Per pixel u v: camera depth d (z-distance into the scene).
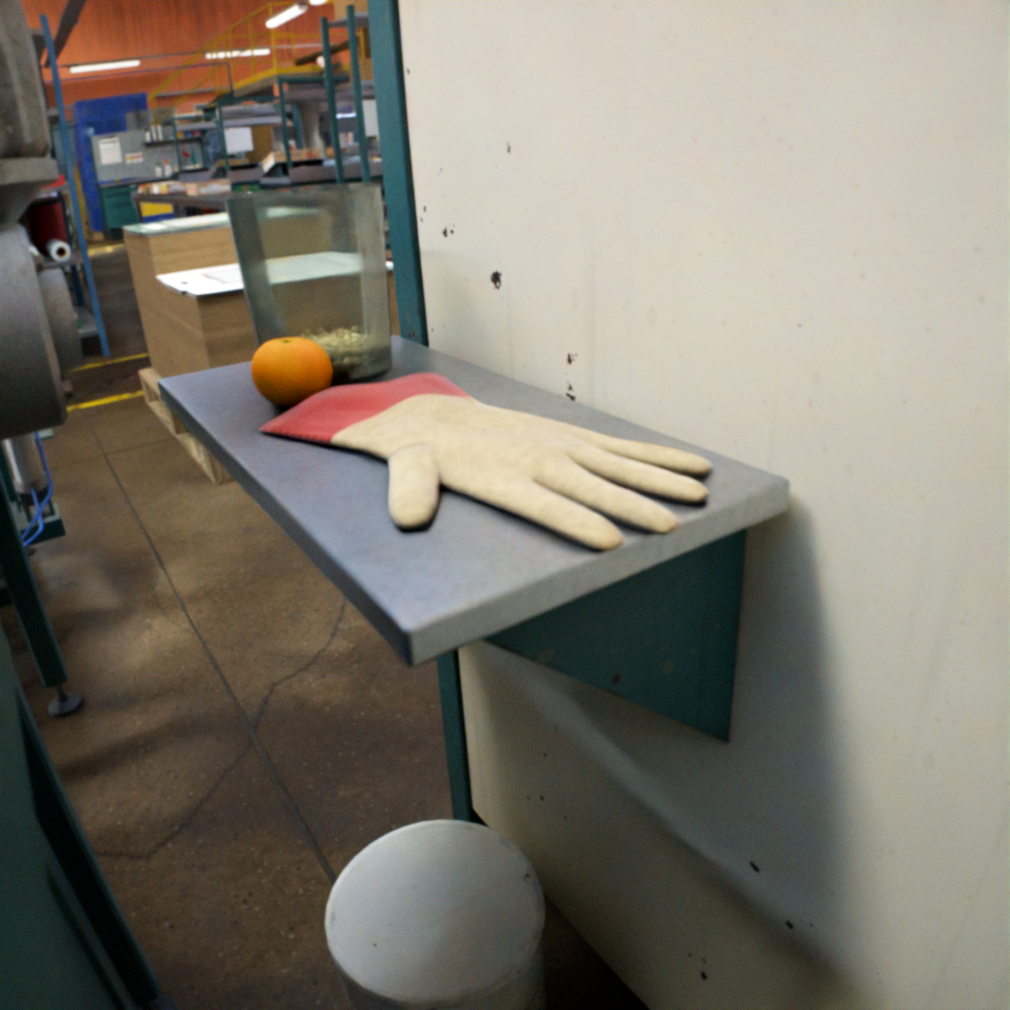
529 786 0.837
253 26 18.692
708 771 0.564
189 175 8.742
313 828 1.232
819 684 0.452
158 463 2.748
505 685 0.818
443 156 0.636
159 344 3.094
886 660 0.407
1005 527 0.332
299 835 1.220
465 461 0.429
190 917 1.080
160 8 17.331
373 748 1.390
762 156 0.386
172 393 0.630
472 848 0.864
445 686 0.952
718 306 0.438
